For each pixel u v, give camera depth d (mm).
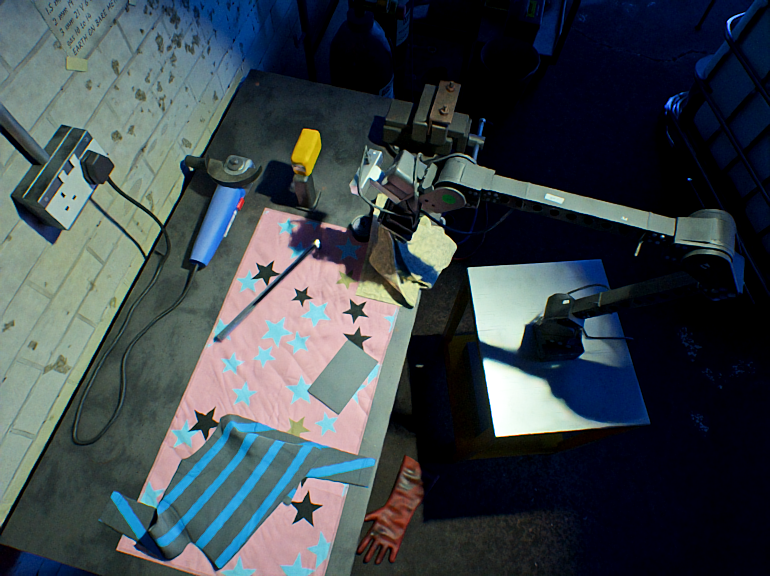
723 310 2048
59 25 751
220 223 1073
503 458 1776
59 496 875
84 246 920
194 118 1181
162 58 1011
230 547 837
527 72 2400
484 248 2147
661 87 2591
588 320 1259
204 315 1028
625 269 2120
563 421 1149
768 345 1986
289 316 1030
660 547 1665
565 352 1152
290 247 1101
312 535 857
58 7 742
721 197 2160
